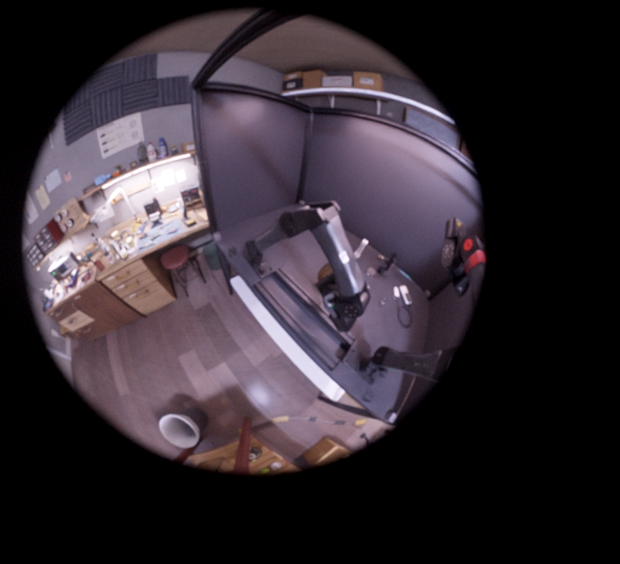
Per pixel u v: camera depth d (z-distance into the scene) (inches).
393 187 19.82
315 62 20.54
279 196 41.38
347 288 9.36
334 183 33.77
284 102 21.90
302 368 26.49
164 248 57.59
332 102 34.61
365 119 17.08
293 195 45.28
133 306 34.69
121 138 22.82
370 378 7.95
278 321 18.74
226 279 45.91
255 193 35.21
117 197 32.15
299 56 19.04
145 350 31.82
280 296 21.92
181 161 42.55
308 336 15.44
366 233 30.82
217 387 27.10
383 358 6.96
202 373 30.31
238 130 22.45
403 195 18.24
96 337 24.31
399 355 5.18
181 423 12.64
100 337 27.41
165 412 15.23
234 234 34.32
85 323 19.66
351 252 9.60
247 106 19.66
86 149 15.06
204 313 47.89
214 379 29.21
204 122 17.96
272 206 42.10
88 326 20.84
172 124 31.73
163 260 43.25
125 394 14.08
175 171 43.33
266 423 17.22
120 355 26.05
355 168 26.41
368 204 27.48
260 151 28.41
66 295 13.26
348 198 32.00
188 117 33.36
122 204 35.22
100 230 32.02
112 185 29.12
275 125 25.77
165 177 41.99
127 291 30.92
